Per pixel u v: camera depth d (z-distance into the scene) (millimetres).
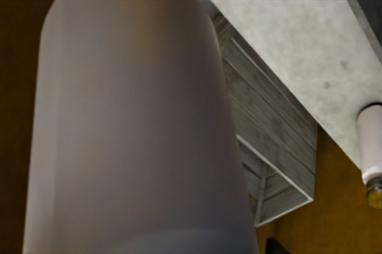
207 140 75
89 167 62
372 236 1249
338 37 414
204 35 105
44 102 78
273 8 396
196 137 73
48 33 93
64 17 91
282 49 432
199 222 60
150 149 65
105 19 86
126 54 79
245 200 78
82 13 89
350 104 483
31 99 981
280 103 1303
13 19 1004
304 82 464
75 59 79
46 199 62
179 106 75
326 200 1491
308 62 442
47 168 66
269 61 446
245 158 1514
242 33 421
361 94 470
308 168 1321
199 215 61
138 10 90
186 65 86
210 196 66
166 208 59
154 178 62
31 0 1059
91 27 84
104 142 65
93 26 85
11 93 946
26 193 908
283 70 454
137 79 75
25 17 1031
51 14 97
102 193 59
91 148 64
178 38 91
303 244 1467
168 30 90
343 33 409
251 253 69
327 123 512
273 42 426
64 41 85
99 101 70
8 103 934
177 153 67
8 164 895
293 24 407
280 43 426
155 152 65
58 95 75
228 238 64
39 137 73
